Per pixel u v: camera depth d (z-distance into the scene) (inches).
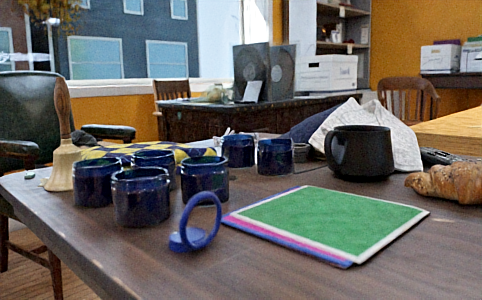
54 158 24.50
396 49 191.37
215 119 87.56
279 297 11.74
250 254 14.65
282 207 18.98
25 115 79.69
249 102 86.54
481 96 165.88
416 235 15.96
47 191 24.07
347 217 17.42
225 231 16.93
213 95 91.81
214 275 13.17
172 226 17.71
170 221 18.35
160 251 15.15
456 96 173.42
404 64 189.29
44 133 82.93
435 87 165.28
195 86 145.44
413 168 26.02
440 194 20.09
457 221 17.28
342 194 20.81
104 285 13.57
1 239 78.70
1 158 75.44
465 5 166.39
